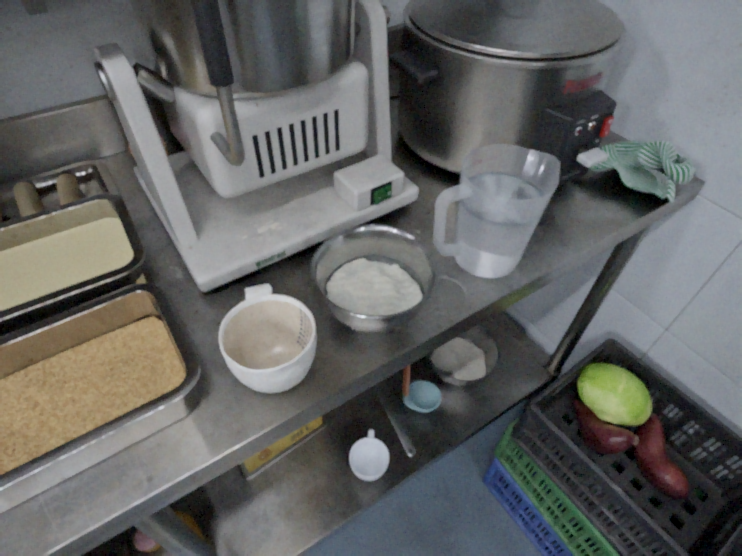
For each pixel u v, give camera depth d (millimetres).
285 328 551
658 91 822
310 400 523
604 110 680
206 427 501
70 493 454
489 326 1398
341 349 569
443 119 730
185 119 547
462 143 739
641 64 827
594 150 708
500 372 1293
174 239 636
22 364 517
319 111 572
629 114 882
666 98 815
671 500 976
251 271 625
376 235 616
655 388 1014
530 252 688
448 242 700
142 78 516
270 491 1074
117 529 458
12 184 747
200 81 489
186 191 703
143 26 484
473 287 640
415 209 750
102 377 513
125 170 810
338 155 636
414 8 730
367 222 727
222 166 546
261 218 664
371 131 716
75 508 445
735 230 806
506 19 653
